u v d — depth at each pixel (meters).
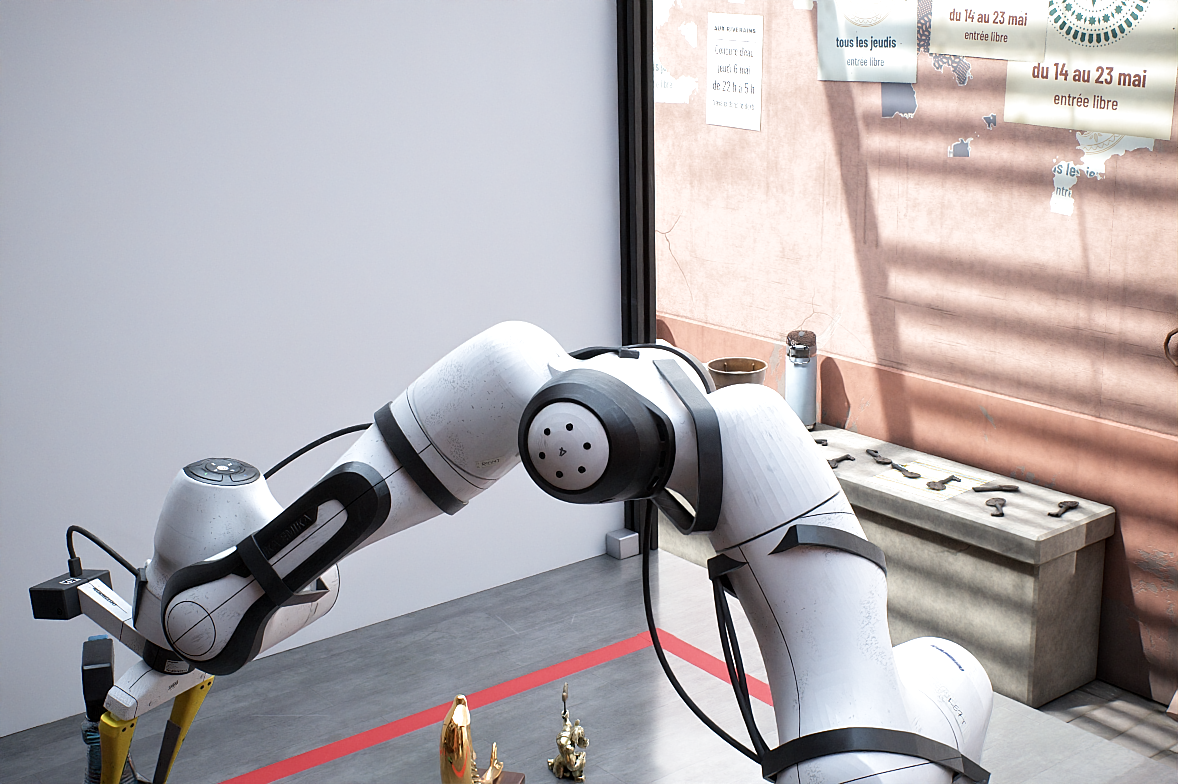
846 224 4.021
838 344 4.120
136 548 2.056
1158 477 3.429
